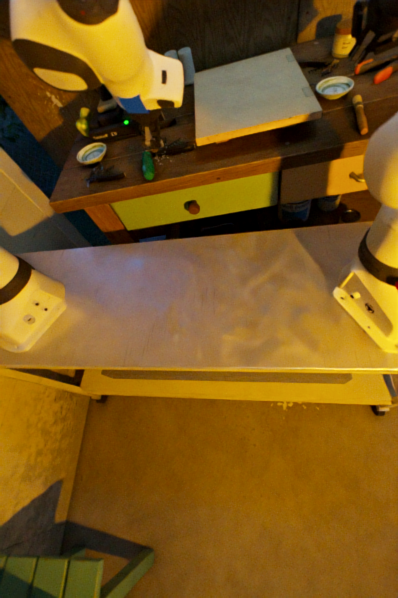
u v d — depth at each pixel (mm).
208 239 719
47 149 1223
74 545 1043
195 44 913
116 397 1310
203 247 708
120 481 1122
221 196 756
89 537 1046
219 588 901
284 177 706
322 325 538
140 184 684
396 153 245
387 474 961
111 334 629
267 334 551
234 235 707
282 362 517
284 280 608
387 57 709
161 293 660
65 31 311
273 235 680
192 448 1130
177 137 764
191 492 1053
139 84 404
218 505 1015
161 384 1075
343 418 1074
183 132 771
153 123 541
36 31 322
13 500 884
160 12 842
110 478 1135
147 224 844
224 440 1121
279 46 925
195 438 1147
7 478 875
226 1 825
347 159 666
